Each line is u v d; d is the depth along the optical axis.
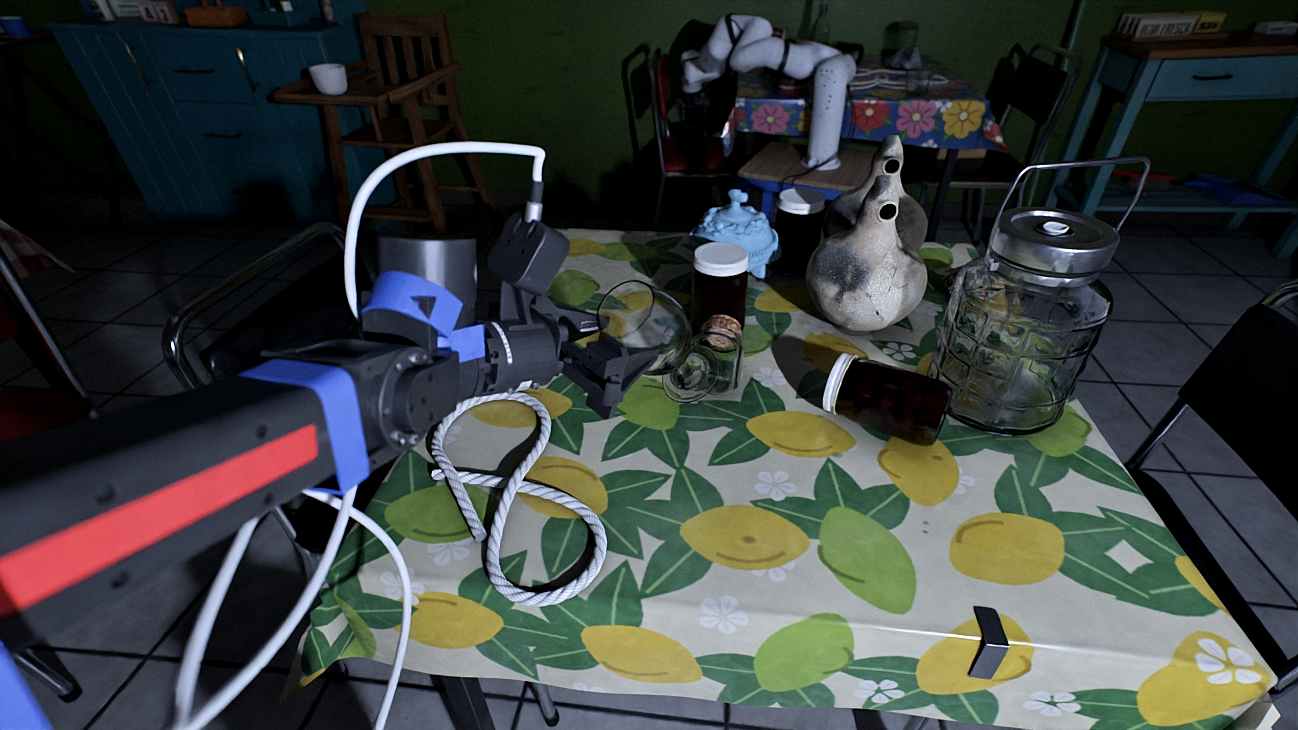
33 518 0.179
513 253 0.432
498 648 0.611
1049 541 0.594
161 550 0.217
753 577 0.567
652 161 3.113
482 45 2.898
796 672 0.571
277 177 2.954
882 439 0.714
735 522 0.620
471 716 0.814
